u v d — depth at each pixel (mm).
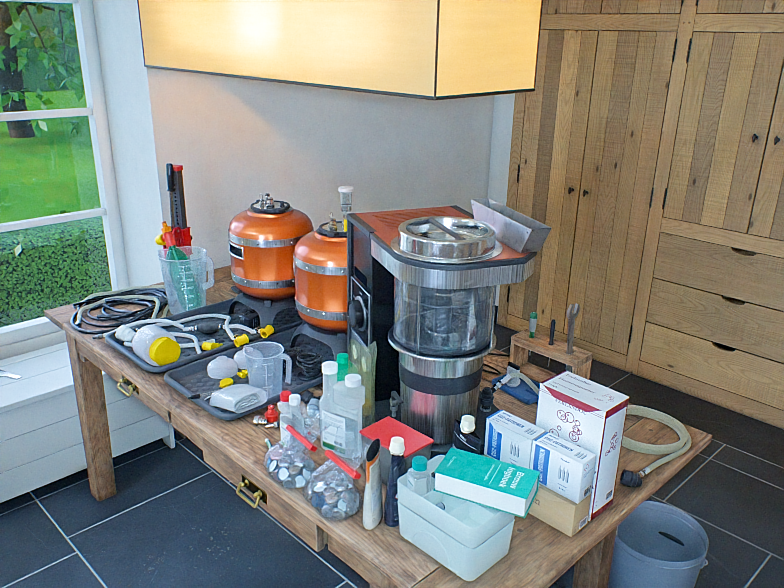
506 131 4055
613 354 3901
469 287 1508
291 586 2359
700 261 3426
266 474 1652
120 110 2849
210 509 2724
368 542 1441
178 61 2089
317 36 1622
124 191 3010
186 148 2806
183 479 2899
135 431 2955
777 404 3329
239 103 2917
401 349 1606
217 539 2568
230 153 2950
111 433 2879
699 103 3253
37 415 2643
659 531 2388
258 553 2503
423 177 3820
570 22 3612
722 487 2906
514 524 1500
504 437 1541
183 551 2508
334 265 2052
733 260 3313
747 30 3041
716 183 3284
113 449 2906
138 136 2790
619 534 2383
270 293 2368
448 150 3903
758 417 3409
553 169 3891
